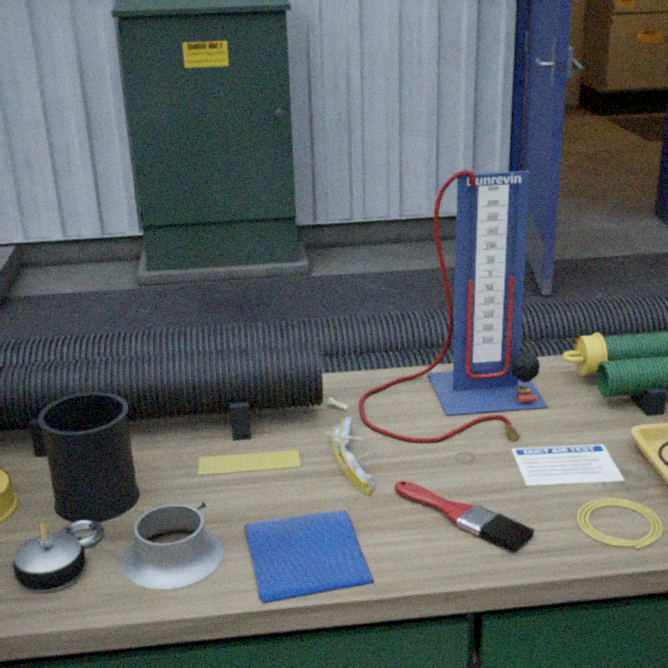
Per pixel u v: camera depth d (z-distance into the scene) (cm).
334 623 120.3
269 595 119.8
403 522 134.0
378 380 174.9
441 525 133.1
